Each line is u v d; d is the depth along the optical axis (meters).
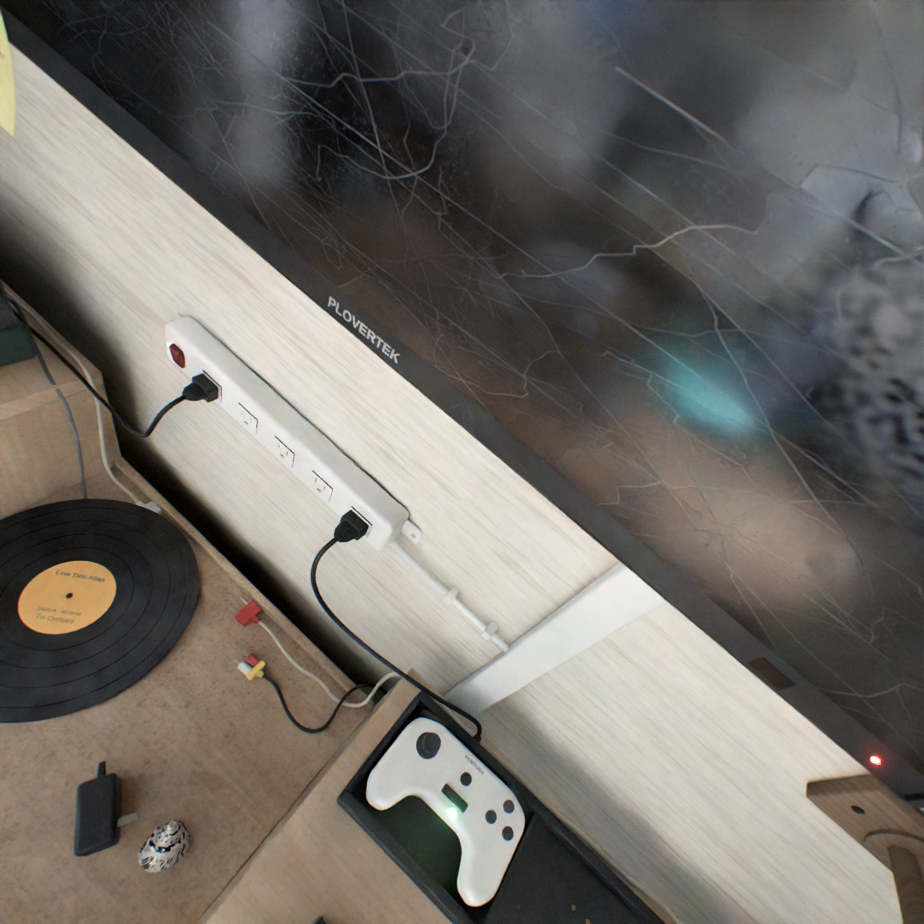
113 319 0.673
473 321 0.247
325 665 0.723
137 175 0.484
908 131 0.138
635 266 0.192
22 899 0.505
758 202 0.162
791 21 0.139
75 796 0.560
